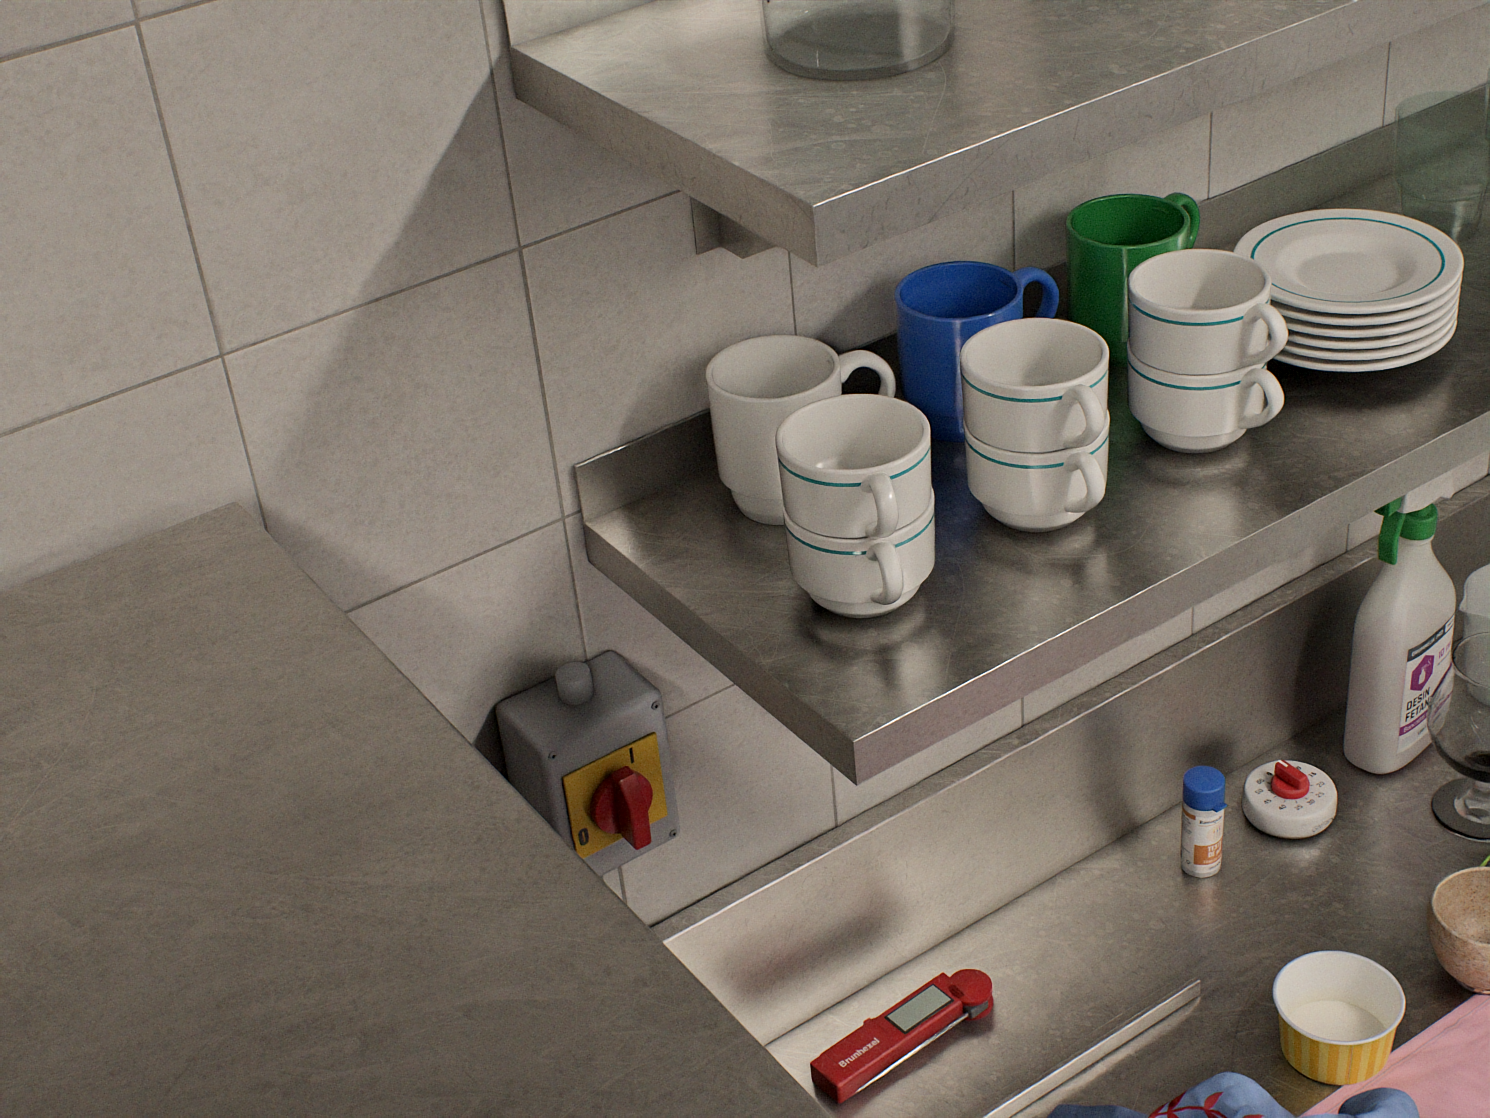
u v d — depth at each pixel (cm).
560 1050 77.4
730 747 146.4
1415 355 134.0
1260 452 129.8
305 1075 77.4
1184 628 171.3
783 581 122.5
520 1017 78.9
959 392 130.4
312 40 106.7
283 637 100.5
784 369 128.8
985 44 107.4
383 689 96.4
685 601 121.7
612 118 106.0
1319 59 108.5
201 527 109.2
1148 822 176.0
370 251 113.7
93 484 110.1
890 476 112.5
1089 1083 153.5
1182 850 169.9
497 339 120.8
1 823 90.7
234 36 104.2
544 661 133.2
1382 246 139.5
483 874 85.6
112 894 86.4
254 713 95.7
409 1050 78.0
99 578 106.0
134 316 107.4
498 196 116.8
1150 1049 155.7
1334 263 139.1
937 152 96.8
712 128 101.2
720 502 130.1
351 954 82.4
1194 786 165.6
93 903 86.0
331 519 119.5
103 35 100.5
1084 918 167.3
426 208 114.5
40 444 107.4
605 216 121.6
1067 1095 152.7
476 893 84.7
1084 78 102.6
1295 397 134.9
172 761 93.3
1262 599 174.9
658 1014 78.5
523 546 128.3
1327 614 178.5
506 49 113.3
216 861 87.6
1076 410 118.9
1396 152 160.1
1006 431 119.7
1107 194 144.7
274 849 87.9
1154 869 171.3
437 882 85.4
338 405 116.6
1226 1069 153.6
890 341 137.9
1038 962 163.8
